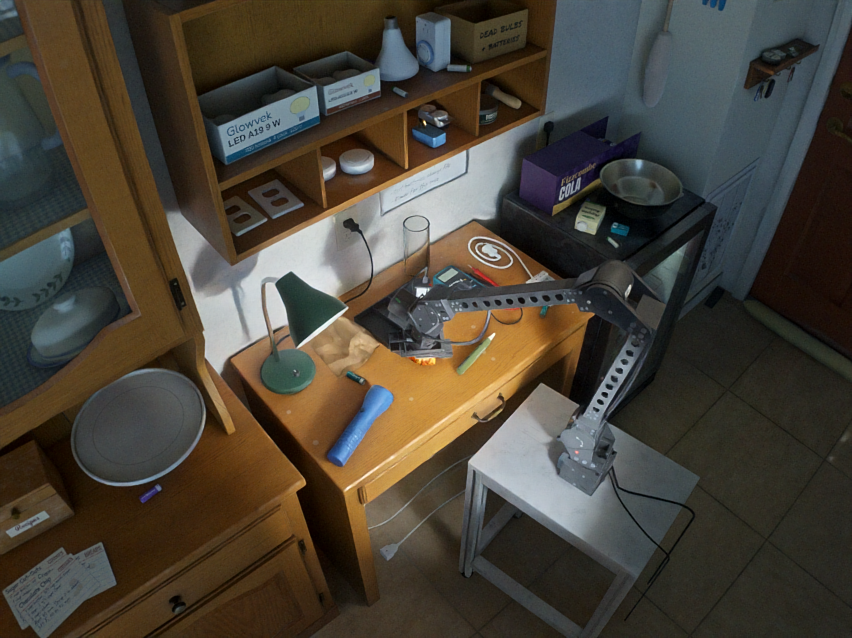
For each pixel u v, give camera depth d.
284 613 1.585
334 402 1.481
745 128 2.047
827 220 2.261
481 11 1.417
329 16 1.219
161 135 1.109
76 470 1.286
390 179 1.297
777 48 1.867
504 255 1.828
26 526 1.144
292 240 1.523
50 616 1.059
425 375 1.531
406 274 1.780
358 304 1.702
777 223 2.445
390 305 1.401
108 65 0.724
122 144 0.797
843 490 2.081
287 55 1.210
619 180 1.882
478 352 1.555
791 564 1.908
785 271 2.522
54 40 0.645
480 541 1.885
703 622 1.803
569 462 1.399
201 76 1.116
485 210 1.979
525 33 1.367
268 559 1.375
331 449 1.353
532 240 1.882
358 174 1.312
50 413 0.946
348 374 1.522
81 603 1.083
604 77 2.002
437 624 1.844
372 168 1.327
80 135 0.731
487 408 1.568
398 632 1.829
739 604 1.832
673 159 2.118
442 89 1.246
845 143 2.055
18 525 1.129
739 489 2.116
